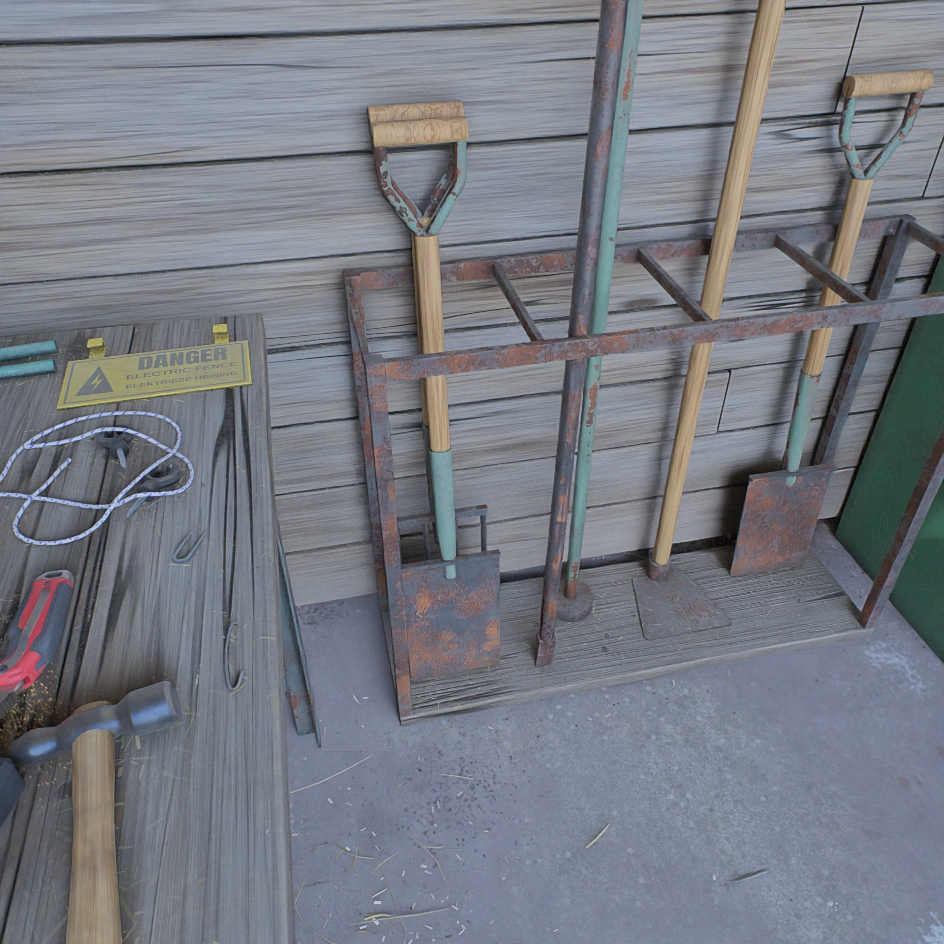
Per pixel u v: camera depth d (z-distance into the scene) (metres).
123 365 0.932
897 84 1.266
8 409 0.867
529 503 1.699
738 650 1.657
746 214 1.402
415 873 1.337
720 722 1.559
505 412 1.541
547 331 1.453
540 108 1.215
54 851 0.495
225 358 0.945
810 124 1.328
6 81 1.050
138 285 1.242
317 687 1.623
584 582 1.806
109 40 1.112
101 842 0.477
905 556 1.576
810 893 1.315
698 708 1.584
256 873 0.483
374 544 1.616
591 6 1.148
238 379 0.909
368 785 1.458
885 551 1.792
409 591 1.491
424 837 1.383
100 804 0.495
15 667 0.576
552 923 1.277
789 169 1.368
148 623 0.634
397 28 1.178
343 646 1.704
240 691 0.584
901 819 1.412
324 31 1.160
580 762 1.493
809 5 1.217
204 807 0.516
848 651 1.694
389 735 1.537
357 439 1.503
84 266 1.208
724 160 1.332
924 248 1.529
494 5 1.119
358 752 1.510
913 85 1.273
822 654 1.688
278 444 1.471
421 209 1.267
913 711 1.581
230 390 0.897
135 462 0.795
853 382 1.639
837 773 1.478
